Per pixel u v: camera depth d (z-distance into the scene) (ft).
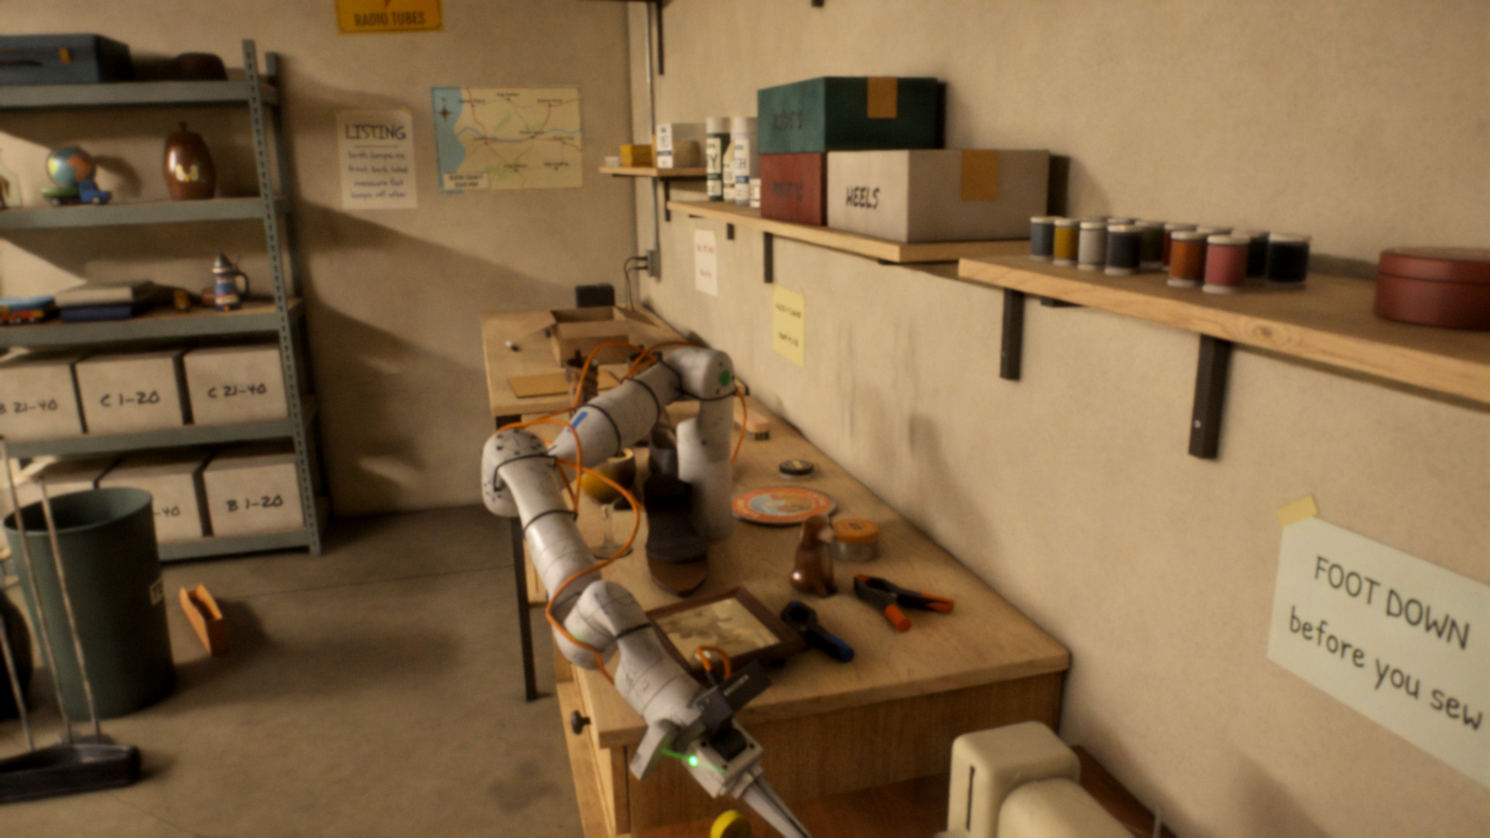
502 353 10.743
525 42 13.239
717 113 9.276
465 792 7.934
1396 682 2.654
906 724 4.151
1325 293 2.386
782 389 8.037
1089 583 4.071
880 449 6.141
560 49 13.381
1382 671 2.696
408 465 14.262
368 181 13.150
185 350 12.323
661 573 4.905
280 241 13.045
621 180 14.050
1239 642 3.247
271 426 12.252
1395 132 2.517
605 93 13.687
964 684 4.118
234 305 12.151
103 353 12.186
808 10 6.676
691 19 9.953
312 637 10.597
